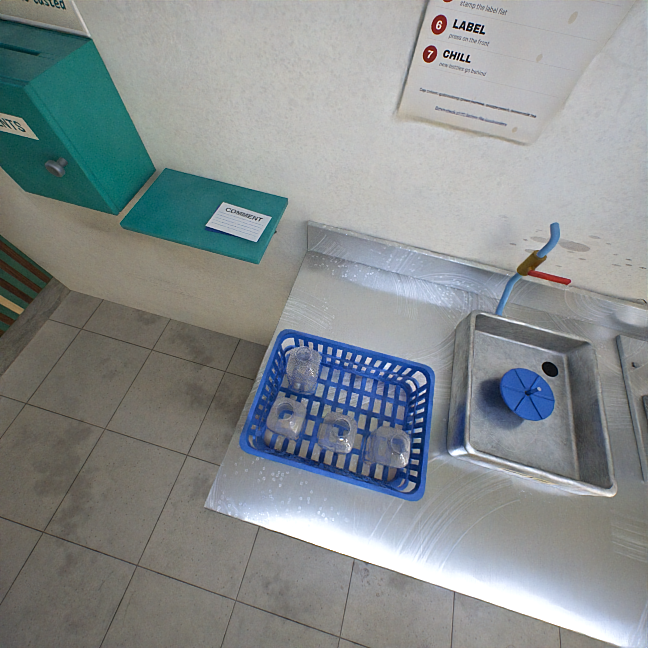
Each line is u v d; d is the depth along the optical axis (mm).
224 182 687
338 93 468
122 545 1160
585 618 473
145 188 778
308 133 536
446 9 356
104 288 1491
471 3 347
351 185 603
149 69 515
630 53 350
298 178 623
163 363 1496
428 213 610
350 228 703
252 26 425
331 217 690
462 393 567
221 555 1164
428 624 1107
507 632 1110
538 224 566
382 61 419
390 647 1073
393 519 519
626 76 367
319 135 533
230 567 1149
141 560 1142
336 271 754
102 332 1551
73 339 1525
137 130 630
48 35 492
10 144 533
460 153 495
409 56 406
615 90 380
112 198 614
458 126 462
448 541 509
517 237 602
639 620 476
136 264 1168
